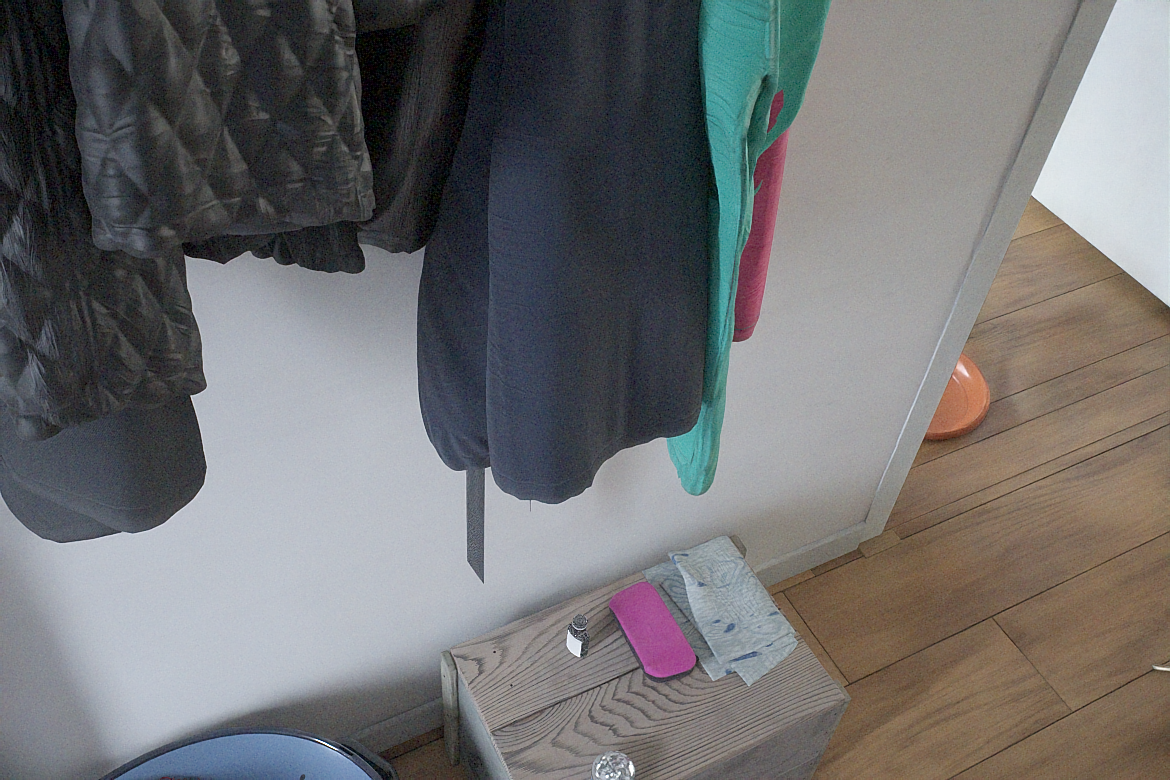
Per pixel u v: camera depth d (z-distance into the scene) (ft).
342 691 5.138
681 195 2.733
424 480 4.342
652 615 5.072
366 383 3.822
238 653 4.555
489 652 4.991
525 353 2.732
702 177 2.812
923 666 6.174
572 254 2.594
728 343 3.092
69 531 2.674
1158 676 6.220
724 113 2.580
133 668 4.302
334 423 3.885
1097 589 6.602
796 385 5.149
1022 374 7.829
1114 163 8.283
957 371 7.738
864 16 3.727
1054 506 7.020
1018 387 7.737
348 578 4.553
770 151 3.265
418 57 2.352
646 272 2.776
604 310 2.746
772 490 5.753
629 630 5.021
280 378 3.621
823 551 6.484
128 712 4.481
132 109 1.724
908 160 4.378
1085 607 6.509
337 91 1.978
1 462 2.519
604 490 5.000
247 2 1.822
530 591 5.310
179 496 2.543
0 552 3.574
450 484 4.438
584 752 4.691
